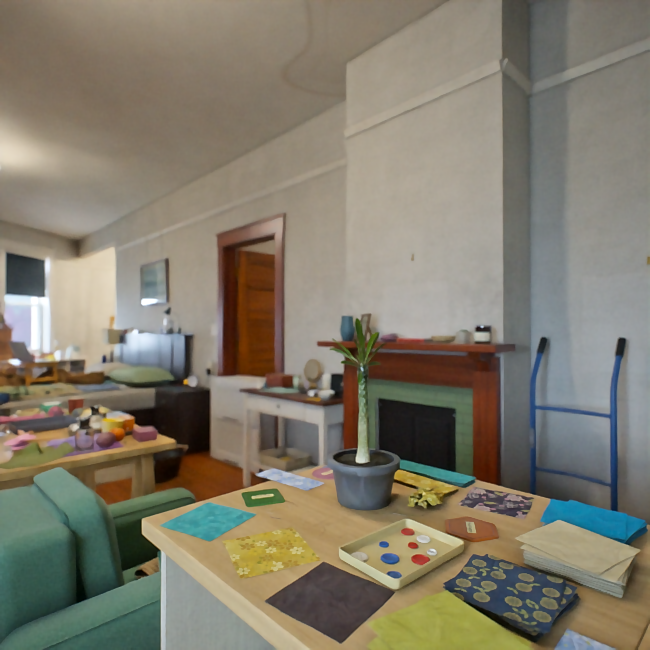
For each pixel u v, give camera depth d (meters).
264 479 3.585
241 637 0.903
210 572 0.638
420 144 2.371
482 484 1.000
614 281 1.994
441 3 2.268
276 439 3.767
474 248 2.143
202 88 3.060
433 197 2.311
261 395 3.212
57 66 2.804
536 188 2.243
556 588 0.572
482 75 2.105
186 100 3.219
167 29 2.461
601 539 0.685
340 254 3.251
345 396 2.703
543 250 2.217
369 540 0.718
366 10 2.317
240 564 0.656
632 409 1.943
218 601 0.867
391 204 2.511
